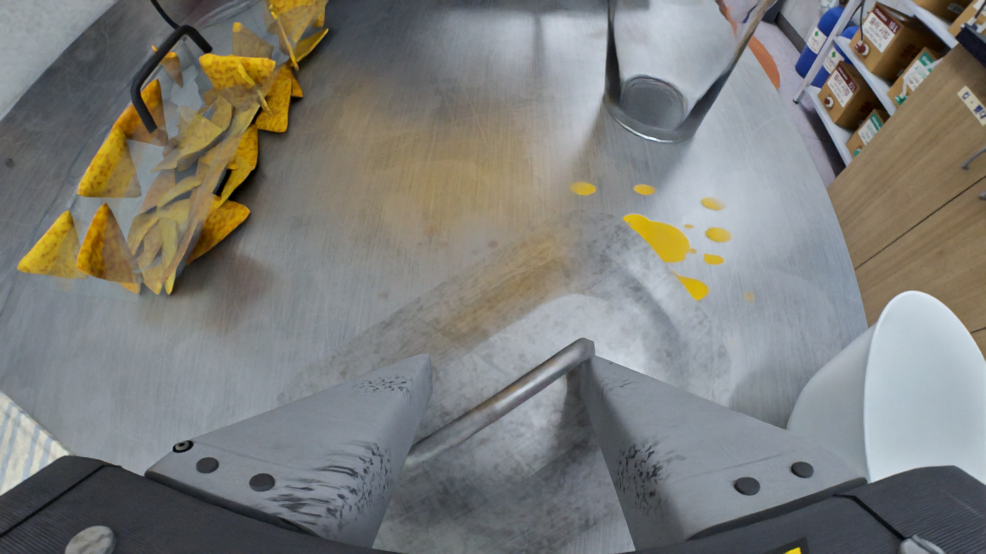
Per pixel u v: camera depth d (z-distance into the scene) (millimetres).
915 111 608
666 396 84
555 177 180
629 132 191
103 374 144
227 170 198
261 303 160
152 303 163
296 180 188
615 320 139
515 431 125
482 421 100
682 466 54
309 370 140
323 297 160
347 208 178
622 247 156
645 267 152
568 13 246
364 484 58
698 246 162
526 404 128
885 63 875
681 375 131
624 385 94
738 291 152
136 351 151
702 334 139
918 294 75
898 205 728
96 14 227
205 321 157
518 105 201
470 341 139
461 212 174
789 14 1688
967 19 494
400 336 145
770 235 163
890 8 781
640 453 64
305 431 66
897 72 884
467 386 132
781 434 57
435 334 142
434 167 185
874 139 798
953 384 70
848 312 142
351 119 205
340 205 179
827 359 134
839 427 76
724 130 192
